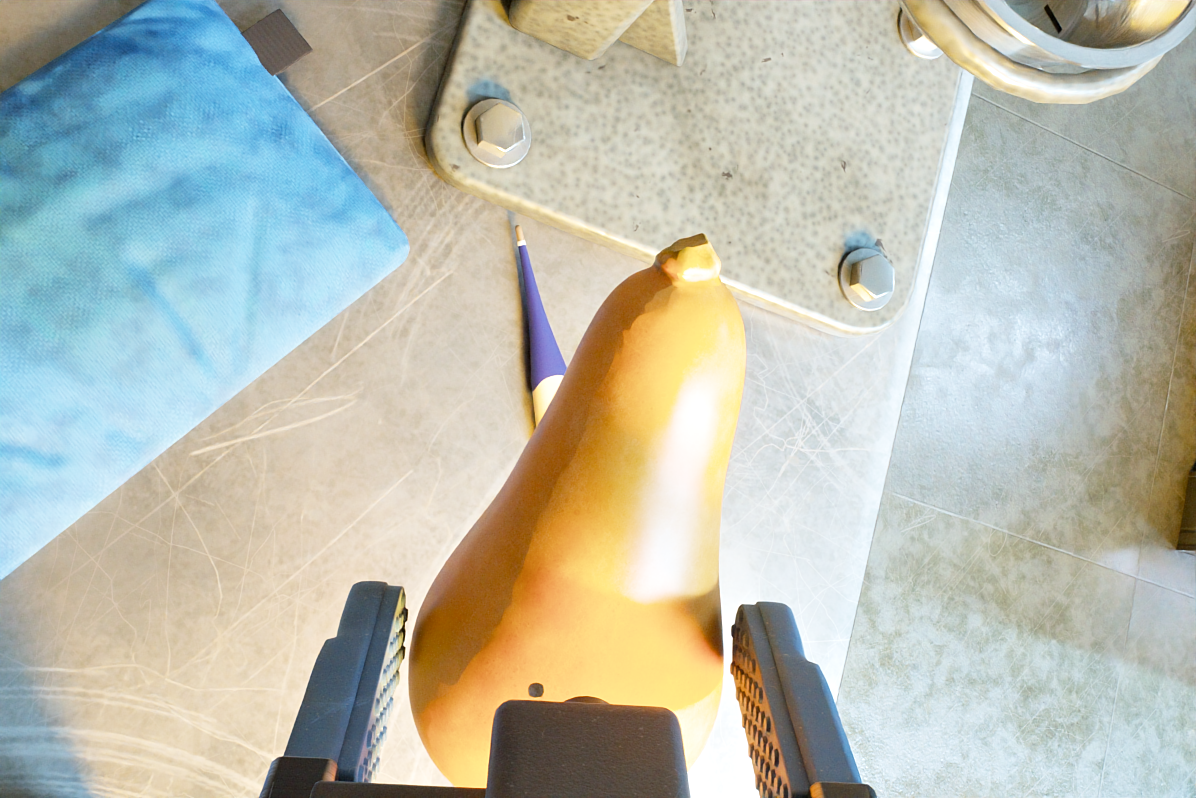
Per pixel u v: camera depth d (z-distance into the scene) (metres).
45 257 0.369
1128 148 1.751
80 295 0.371
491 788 0.141
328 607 0.411
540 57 0.445
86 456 0.375
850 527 0.486
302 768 0.175
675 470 0.213
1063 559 1.631
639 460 0.211
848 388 0.493
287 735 0.402
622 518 0.212
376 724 0.198
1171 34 0.320
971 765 1.546
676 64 0.462
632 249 0.453
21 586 0.379
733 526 0.468
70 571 0.385
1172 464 1.716
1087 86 0.324
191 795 0.390
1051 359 1.661
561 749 0.147
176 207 0.384
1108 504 1.668
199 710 0.394
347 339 0.424
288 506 0.410
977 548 1.584
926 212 0.499
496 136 0.427
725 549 0.466
